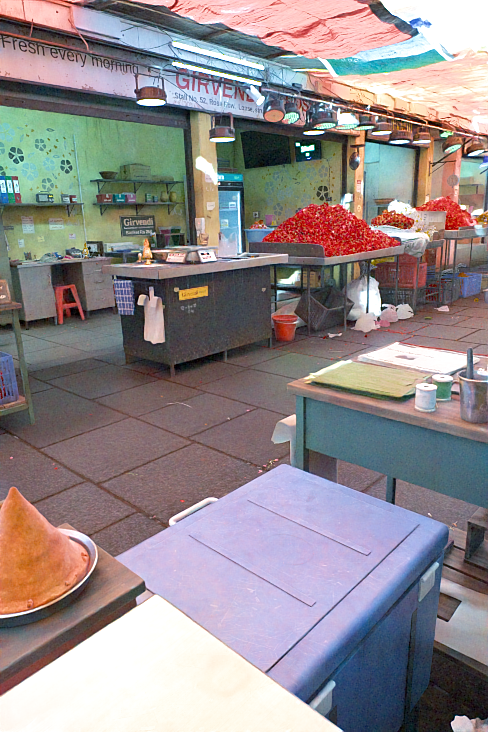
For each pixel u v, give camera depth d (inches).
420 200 357.50
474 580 55.09
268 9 148.50
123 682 15.52
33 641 19.23
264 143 320.92
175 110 202.41
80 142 267.75
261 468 101.18
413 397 46.04
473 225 267.37
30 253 254.20
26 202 253.03
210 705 14.70
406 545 37.07
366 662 32.07
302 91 243.66
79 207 273.36
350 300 226.90
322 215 217.09
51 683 15.57
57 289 251.75
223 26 179.75
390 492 69.92
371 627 31.69
